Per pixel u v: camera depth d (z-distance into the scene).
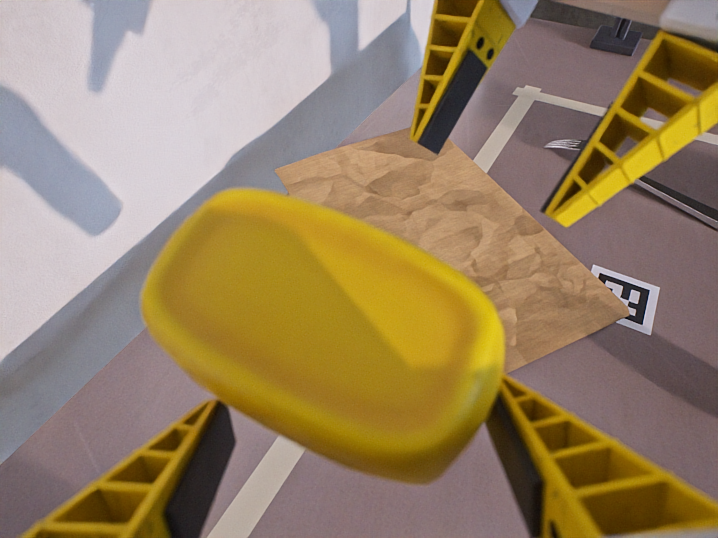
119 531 0.067
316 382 0.076
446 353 0.077
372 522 0.270
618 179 0.118
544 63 0.636
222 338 0.080
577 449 0.075
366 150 0.509
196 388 0.328
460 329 0.078
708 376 0.326
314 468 0.290
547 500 0.073
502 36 0.149
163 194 0.475
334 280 0.083
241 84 0.526
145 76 0.409
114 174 0.414
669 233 0.419
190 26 0.435
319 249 0.086
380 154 0.504
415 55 0.994
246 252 0.086
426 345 0.077
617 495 0.066
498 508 0.273
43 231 0.372
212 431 0.095
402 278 0.083
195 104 0.473
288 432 0.078
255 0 0.501
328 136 0.758
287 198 0.090
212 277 0.084
